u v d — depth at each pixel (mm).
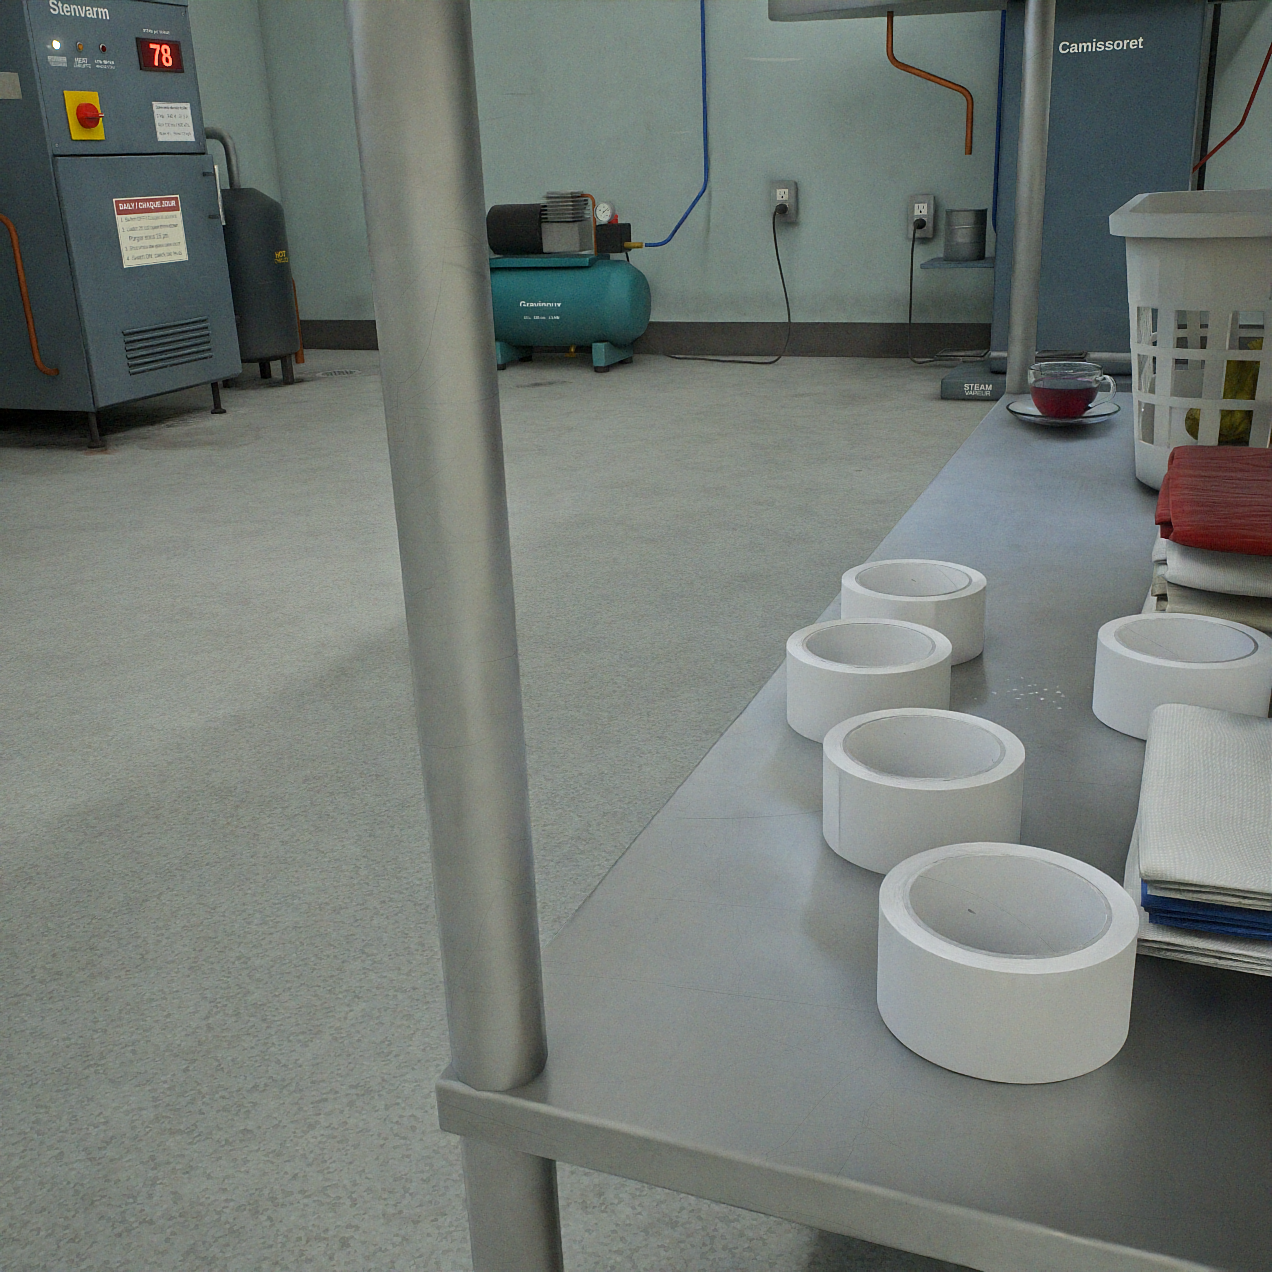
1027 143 1799
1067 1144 476
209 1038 960
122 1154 849
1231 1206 446
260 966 1045
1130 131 3021
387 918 1104
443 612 452
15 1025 984
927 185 3771
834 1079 515
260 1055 939
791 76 3814
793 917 625
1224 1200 448
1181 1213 444
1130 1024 539
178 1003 1002
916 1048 526
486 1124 520
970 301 3828
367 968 1036
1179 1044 526
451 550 444
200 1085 911
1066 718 828
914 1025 524
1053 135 3082
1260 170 3455
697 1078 518
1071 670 903
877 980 558
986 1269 453
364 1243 771
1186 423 1523
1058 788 739
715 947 604
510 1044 511
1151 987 562
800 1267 741
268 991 1012
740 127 3913
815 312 4006
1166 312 1254
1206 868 568
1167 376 1279
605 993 574
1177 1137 477
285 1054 939
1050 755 779
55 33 2854
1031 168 1806
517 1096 513
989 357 3208
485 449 441
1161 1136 478
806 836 699
